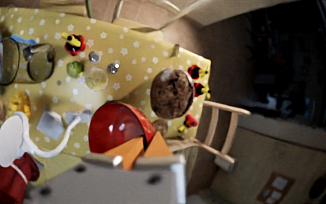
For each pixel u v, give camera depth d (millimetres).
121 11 1072
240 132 1965
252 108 2650
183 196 55
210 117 1803
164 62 502
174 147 423
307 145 760
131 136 199
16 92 224
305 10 2067
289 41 3025
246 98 2423
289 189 660
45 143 290
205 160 1904
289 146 1037
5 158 50
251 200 1153
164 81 429
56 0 455
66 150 333
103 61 391
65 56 325
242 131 1933
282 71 3199
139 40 445
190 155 495
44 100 295
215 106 803
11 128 81
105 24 379
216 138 1966
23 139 115
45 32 275
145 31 757
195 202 1596
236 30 2055
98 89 384
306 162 640
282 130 1266
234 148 1969
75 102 353
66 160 327
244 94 2346
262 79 2388
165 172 51
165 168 59
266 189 1034
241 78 2213
